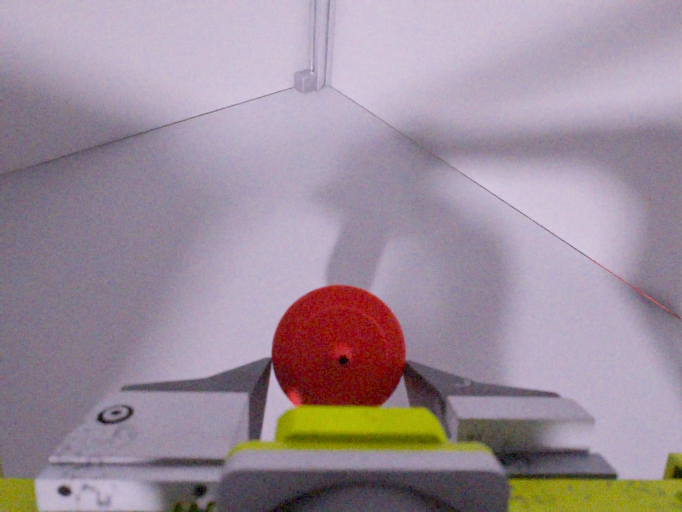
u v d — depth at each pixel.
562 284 0.495
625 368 0.428
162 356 0.394
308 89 0.732
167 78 0.595
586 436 0.117
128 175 0.555
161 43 0.562
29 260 0.453
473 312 0.457
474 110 0.559
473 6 0.499
